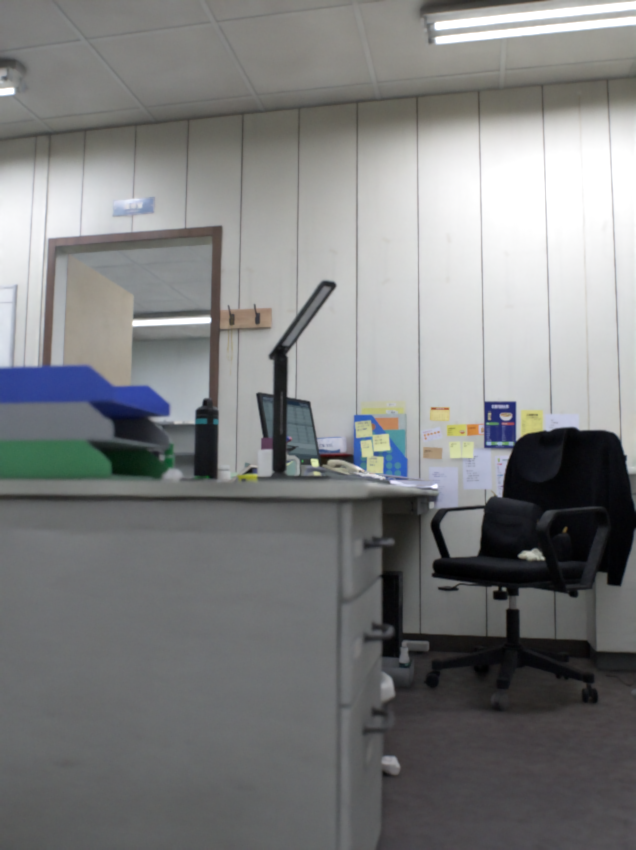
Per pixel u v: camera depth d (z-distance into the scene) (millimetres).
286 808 1163
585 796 1770
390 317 3640
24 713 1268
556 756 2048
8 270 4105
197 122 3955
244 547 1217
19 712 1270
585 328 3447
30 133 4116
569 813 1674
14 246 4112
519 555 2780
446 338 3575
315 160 3798
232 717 1194
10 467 1315
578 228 3497
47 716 1259
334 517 1191
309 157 3806
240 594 1211
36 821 1245
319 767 1158
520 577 2539
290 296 3755
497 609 3409
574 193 3516
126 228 3980
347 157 3764
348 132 3776
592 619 3152
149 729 1220
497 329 3529
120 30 3186
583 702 2590
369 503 1392
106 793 1225
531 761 2010
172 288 7256
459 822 1629
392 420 3508
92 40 3253
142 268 6611
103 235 3997
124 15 3083
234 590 1213
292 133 3838
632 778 1883
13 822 1254
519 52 3324
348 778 1150
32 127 4047
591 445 2885
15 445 1317
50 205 4090
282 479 1755
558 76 3512
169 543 1244
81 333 4369
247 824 1173
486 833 1575
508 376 3498
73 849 1227
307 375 3698
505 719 2393
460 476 3500
